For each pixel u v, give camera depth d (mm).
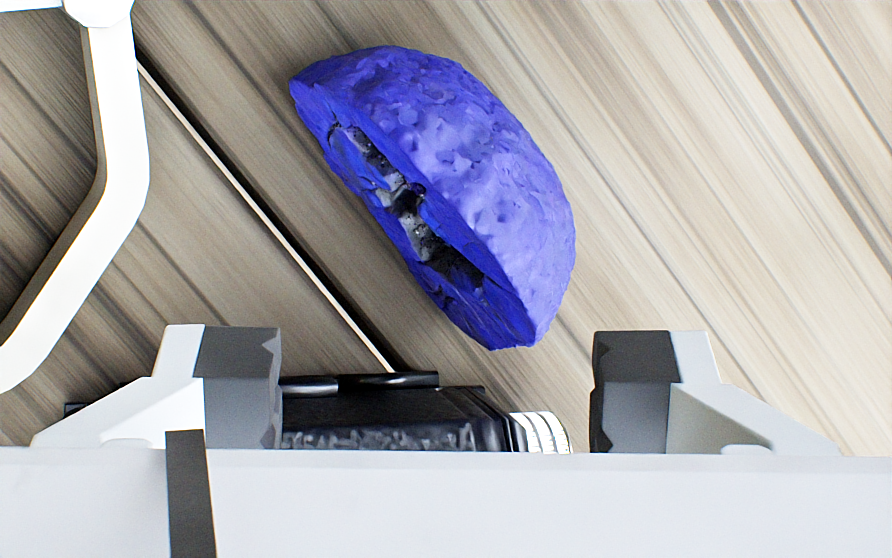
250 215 317
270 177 316
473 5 321
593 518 185
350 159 305
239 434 233
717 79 340
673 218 343
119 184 295
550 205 292
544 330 298
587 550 180
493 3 323
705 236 347
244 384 230
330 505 187
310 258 325
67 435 214
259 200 326
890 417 369
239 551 179
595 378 243
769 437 216
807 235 354
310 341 325
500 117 291
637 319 346
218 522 184
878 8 348
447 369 335
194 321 318
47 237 306
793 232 353
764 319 355
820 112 349
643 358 236
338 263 324
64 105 302
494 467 194
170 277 314
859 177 355
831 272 357
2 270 305
